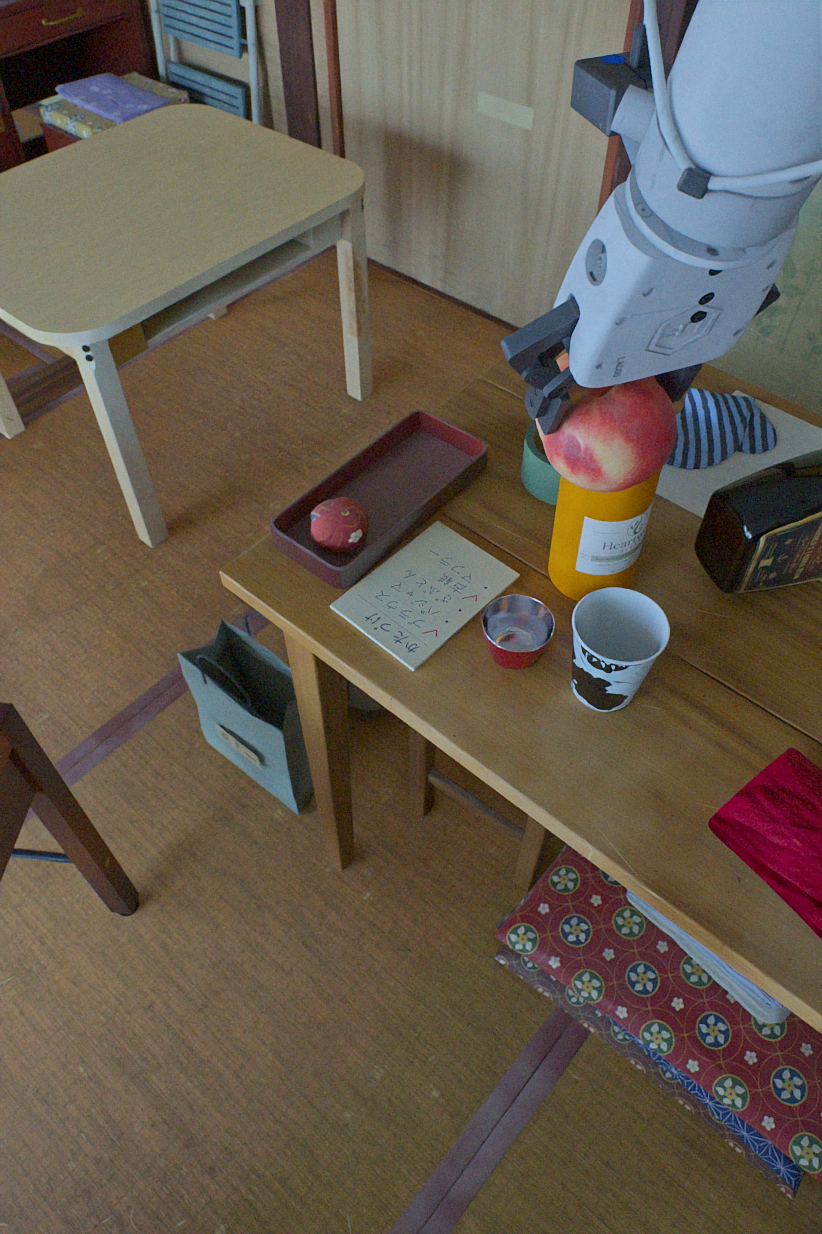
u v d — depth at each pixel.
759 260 0.391
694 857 0.654
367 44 2.052
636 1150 1.133
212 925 1.321
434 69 1.972
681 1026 1.073
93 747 1.512
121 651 1.641
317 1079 1.188
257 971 1.278
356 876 1.368
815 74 0.296
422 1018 1.236
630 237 0.389
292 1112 1.163
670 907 0.632
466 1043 1.215
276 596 0.815
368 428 2.041
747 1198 1.098
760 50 0.297
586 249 0.420
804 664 0.764
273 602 0.810
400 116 2.117
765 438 0.947
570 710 0.735
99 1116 1.160
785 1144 1.002
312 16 2.104
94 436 2.029
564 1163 1.124
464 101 1.971
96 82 2.359
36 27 2.254
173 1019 1.237
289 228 1.602
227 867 1.378
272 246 1.593
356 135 2.248
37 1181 1.112
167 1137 1.144
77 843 1.111
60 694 1.582
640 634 0.723
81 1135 1.146
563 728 0.724
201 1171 1.120
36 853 1.201
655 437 0.523
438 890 1.353
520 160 1.967
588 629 0.731
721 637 0.783
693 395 0.969
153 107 2.274
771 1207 1.091
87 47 2.669
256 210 1.638
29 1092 1.178
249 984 1.267
